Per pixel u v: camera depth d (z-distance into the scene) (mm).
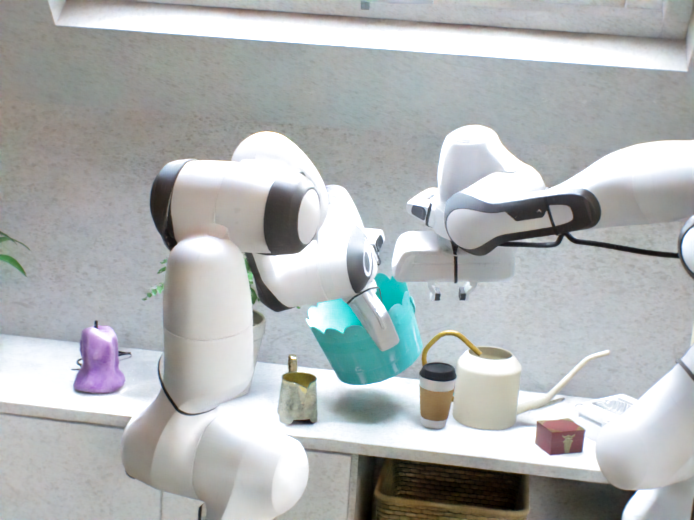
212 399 1508
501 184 1834
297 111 2367
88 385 2245
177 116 2428
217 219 1505
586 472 2062
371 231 2069
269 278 1863
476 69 2211
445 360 2453
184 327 1476
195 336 1475
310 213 1502
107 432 2179
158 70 2340
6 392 2239
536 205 1731
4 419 2204
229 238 1514
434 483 2431
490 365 2185
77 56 2345
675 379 1675
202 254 1462
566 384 2218
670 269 2347
